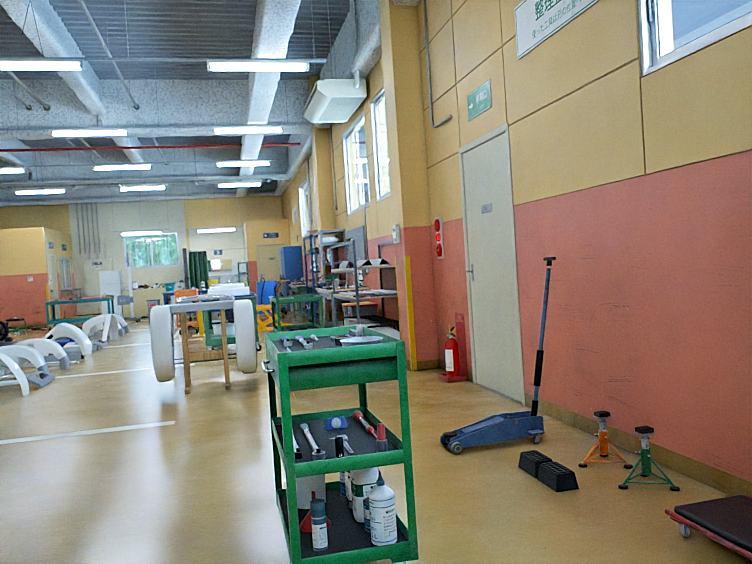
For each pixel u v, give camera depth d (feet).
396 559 7.138
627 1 11.131
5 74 36.970
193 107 40.046
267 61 26.572
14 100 37.805
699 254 9.860
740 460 9.343
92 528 9.949
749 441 9.154
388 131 23.255
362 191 32.441
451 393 18.199
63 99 38.384
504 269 16.854
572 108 13.073
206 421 16.721
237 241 74.849
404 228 22.257
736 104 8.969
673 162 10.289
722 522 7.923
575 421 13.798
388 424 15.167
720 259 9.449
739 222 9.055
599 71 12.076
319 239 38.211
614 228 11.948
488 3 16.614
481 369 18.891
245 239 70.810
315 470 6.920
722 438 9.659
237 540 9.147
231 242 74.697
